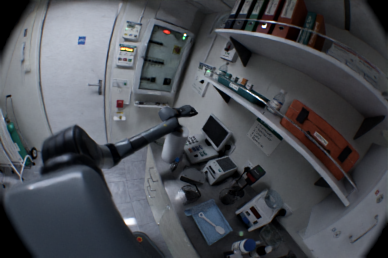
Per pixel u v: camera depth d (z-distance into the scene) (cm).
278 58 50.9
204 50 111.7
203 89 109.5
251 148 75.8
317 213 30.2
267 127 66.2
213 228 46.8
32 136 63.4
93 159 16.5
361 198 10.0
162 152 75.0
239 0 43.1
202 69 109.8
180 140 64.7
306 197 43.7
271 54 51.5
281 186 57.2
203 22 110.7
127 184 129.4
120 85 115.9
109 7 57.8
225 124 94.2
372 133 16.3
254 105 52.6
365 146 19.7
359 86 13.3
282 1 26.7
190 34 106.1
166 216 66.8
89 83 94.1
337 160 24.0
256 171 55.3
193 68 128.3
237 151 85.1
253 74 71.9
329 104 36.7
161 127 54.8
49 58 47.5
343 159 21.4
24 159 43.4
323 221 21.7
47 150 9.4
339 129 32.8
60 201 5.0
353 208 11.2
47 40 34.5
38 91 52.8
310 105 45.3
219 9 82.6
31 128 59.4
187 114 72.4
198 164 82.7
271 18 33.0
